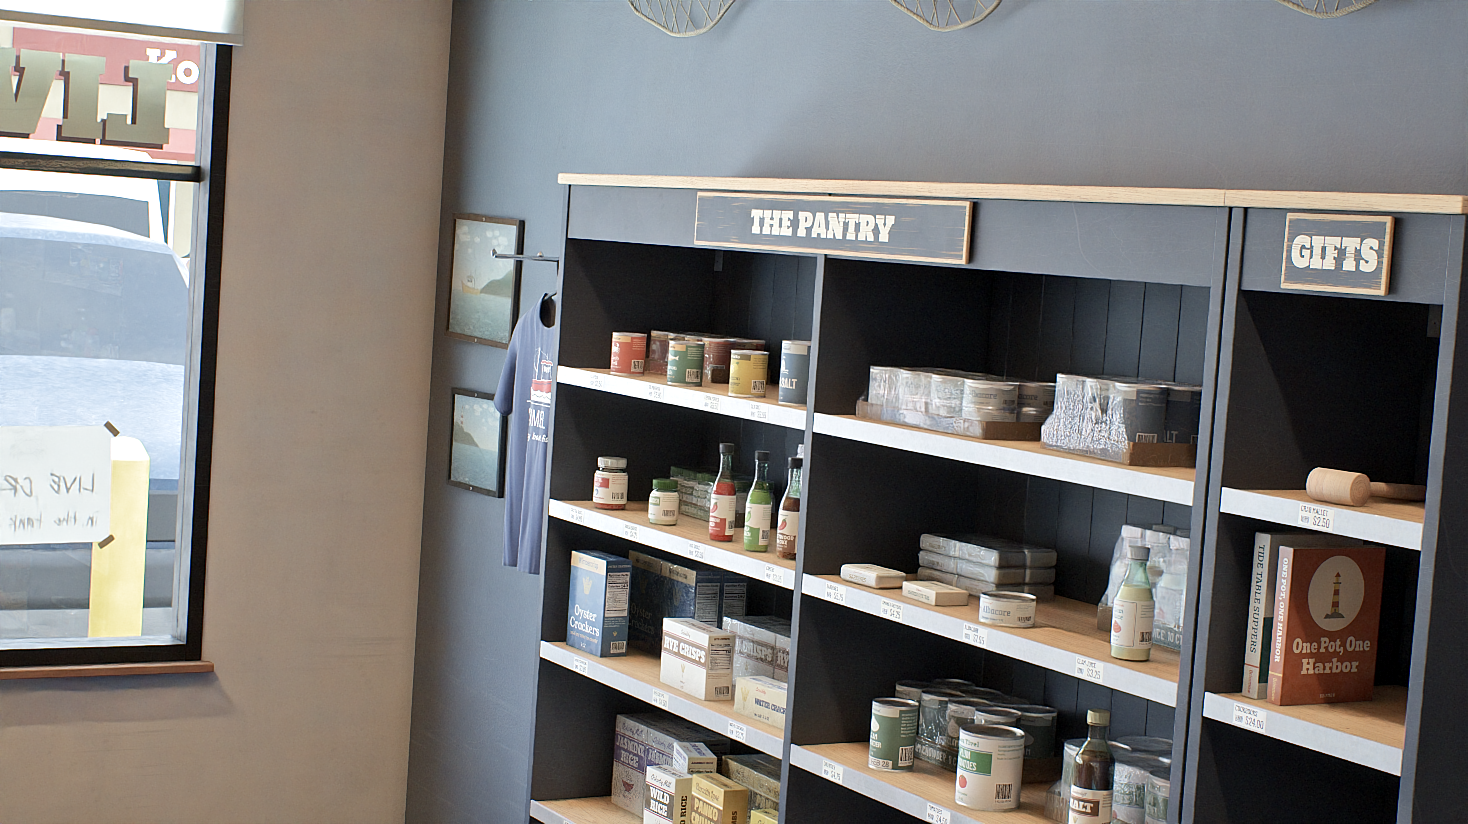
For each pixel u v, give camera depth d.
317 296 6.288
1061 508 4.086
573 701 5.058
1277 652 3.185
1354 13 3.534
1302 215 3.079
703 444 5.156
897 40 4.568
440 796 6.362
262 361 6.230
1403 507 3.129
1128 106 3.975
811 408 4.105
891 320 4.162
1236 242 3.196
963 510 4.282
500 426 6.045
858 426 3.979
